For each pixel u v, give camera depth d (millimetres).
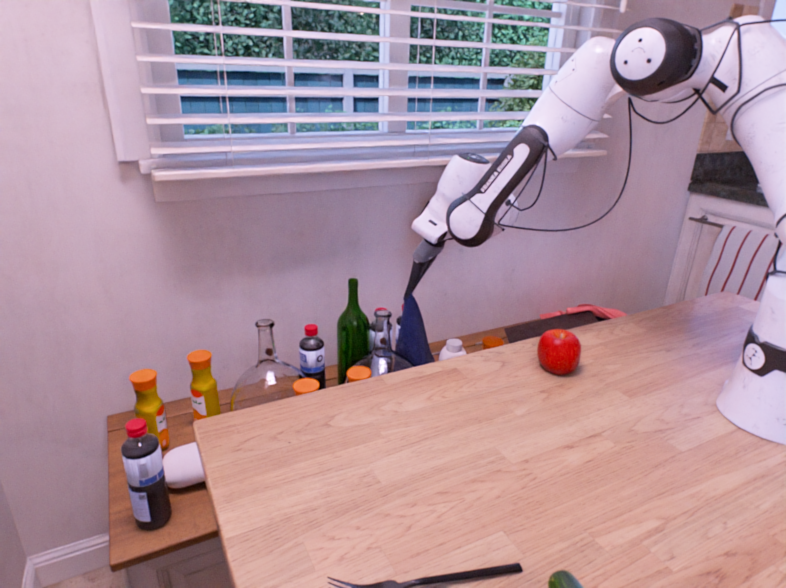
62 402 1230
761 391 778
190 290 1274
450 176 1071
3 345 1132
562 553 582
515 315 1819
